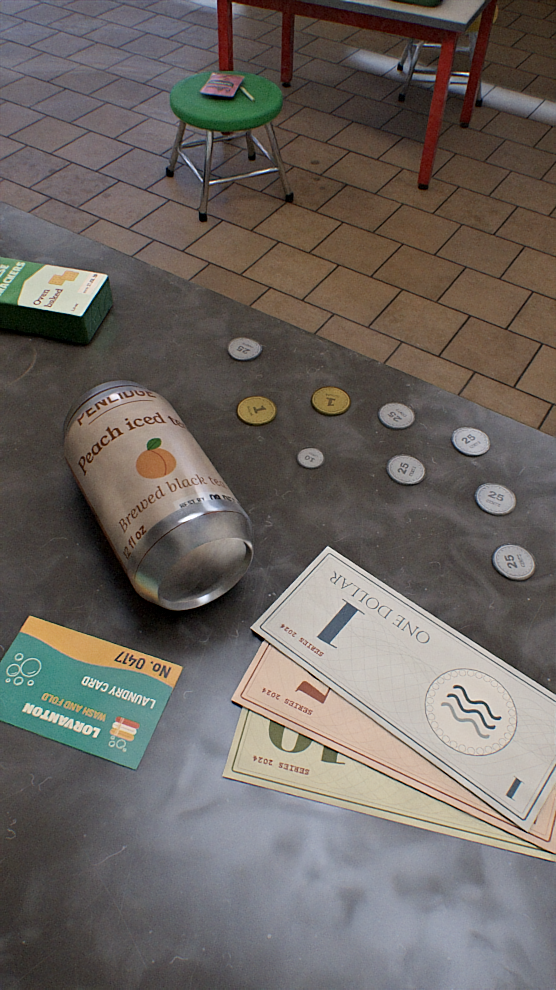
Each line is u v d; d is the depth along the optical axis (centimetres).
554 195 242.5
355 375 50.8
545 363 189.8
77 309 50.3
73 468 39.6
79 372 50.3
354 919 30.2
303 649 37.4
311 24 329.8
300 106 278.0
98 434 38.2
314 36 321.2
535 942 29.9
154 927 29.8
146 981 28.7
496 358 190.5
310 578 40.1
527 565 41.2
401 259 217.0
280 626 38.2
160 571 34.5
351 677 36.6
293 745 34.6
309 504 43.7
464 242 223.6
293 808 32.9
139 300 55.4
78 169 244.5
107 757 34.0
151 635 38.0
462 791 33.4
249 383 50.0
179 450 37.5
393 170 249.7
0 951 29.2
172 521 34.5
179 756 34.2
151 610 39.0
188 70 295.5
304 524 42.7
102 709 35.4
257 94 214.9
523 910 30.6
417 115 276.0
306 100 281.3
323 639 37.8
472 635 38.5
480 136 267.0
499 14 344.4
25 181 238.9
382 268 213.9
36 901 30.3
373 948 29.6
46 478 44.4
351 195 238.8
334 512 43.4
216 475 37.8
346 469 45.5
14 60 297.4
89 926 29.8
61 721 35.0
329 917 30.2
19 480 44.2
